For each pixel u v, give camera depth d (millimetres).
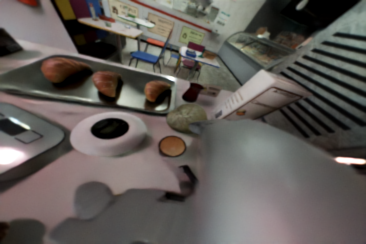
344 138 221
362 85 216
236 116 274
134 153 207
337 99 242
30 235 117
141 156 207
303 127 285
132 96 310
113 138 182
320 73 279
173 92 367
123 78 357
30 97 224
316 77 285
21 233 116
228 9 3959
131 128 206
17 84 231
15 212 124
